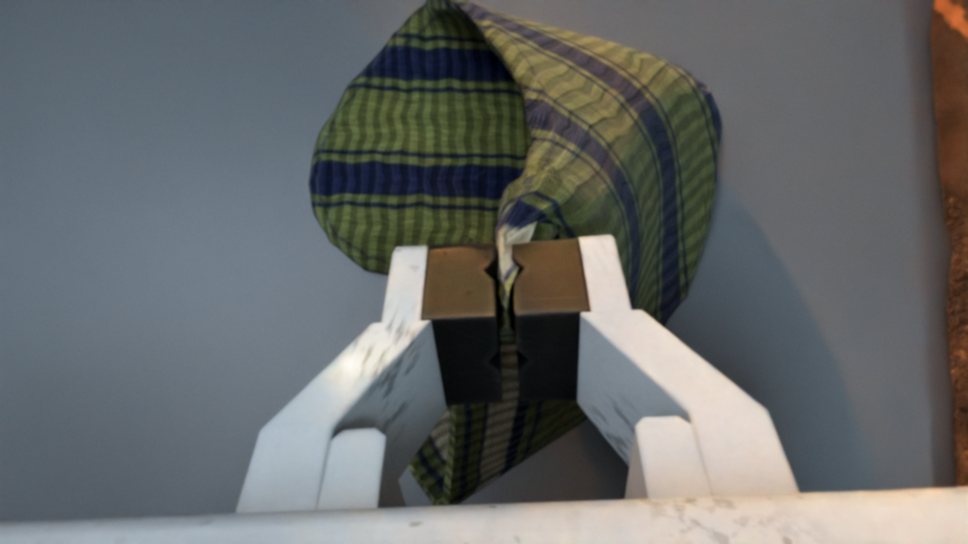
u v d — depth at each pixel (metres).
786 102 0.194
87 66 0.215
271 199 0.200
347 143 0.197
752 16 0.201
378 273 0.192
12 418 0.191
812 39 0.198
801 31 0.199
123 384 0.190
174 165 0.205
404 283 0.088
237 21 0.215
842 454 0.172
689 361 0.074
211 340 0.191
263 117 0.206
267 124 0.205
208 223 0.200
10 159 0.210
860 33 0.197
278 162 0.202
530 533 0.052
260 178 0.202
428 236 0.188
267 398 0.186
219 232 0.199
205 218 0.200
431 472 0.129
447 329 0.084
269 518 0.056
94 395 0.190
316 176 0.196
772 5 0.202
